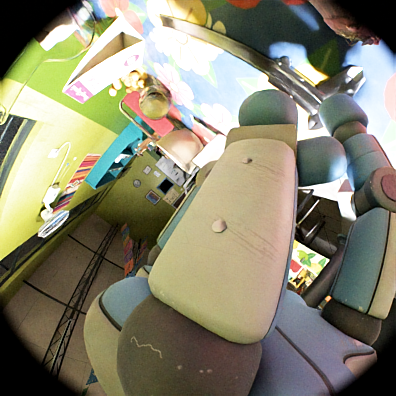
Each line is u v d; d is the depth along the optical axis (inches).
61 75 16.86
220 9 2.93
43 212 40.70
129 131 73.83
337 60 2.29
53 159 33.47
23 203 29.22
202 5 3.04
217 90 7.35
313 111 4.12
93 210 172.71
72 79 5.89
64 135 31.42
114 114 49.87
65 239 113.98
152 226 226.03
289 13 2.04
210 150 11.77
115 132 65.28
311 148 2.11
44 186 36.76
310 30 2.12
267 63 3.88
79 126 35.27
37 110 17.49
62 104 22.77
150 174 204.04
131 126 73.36
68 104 24.52
